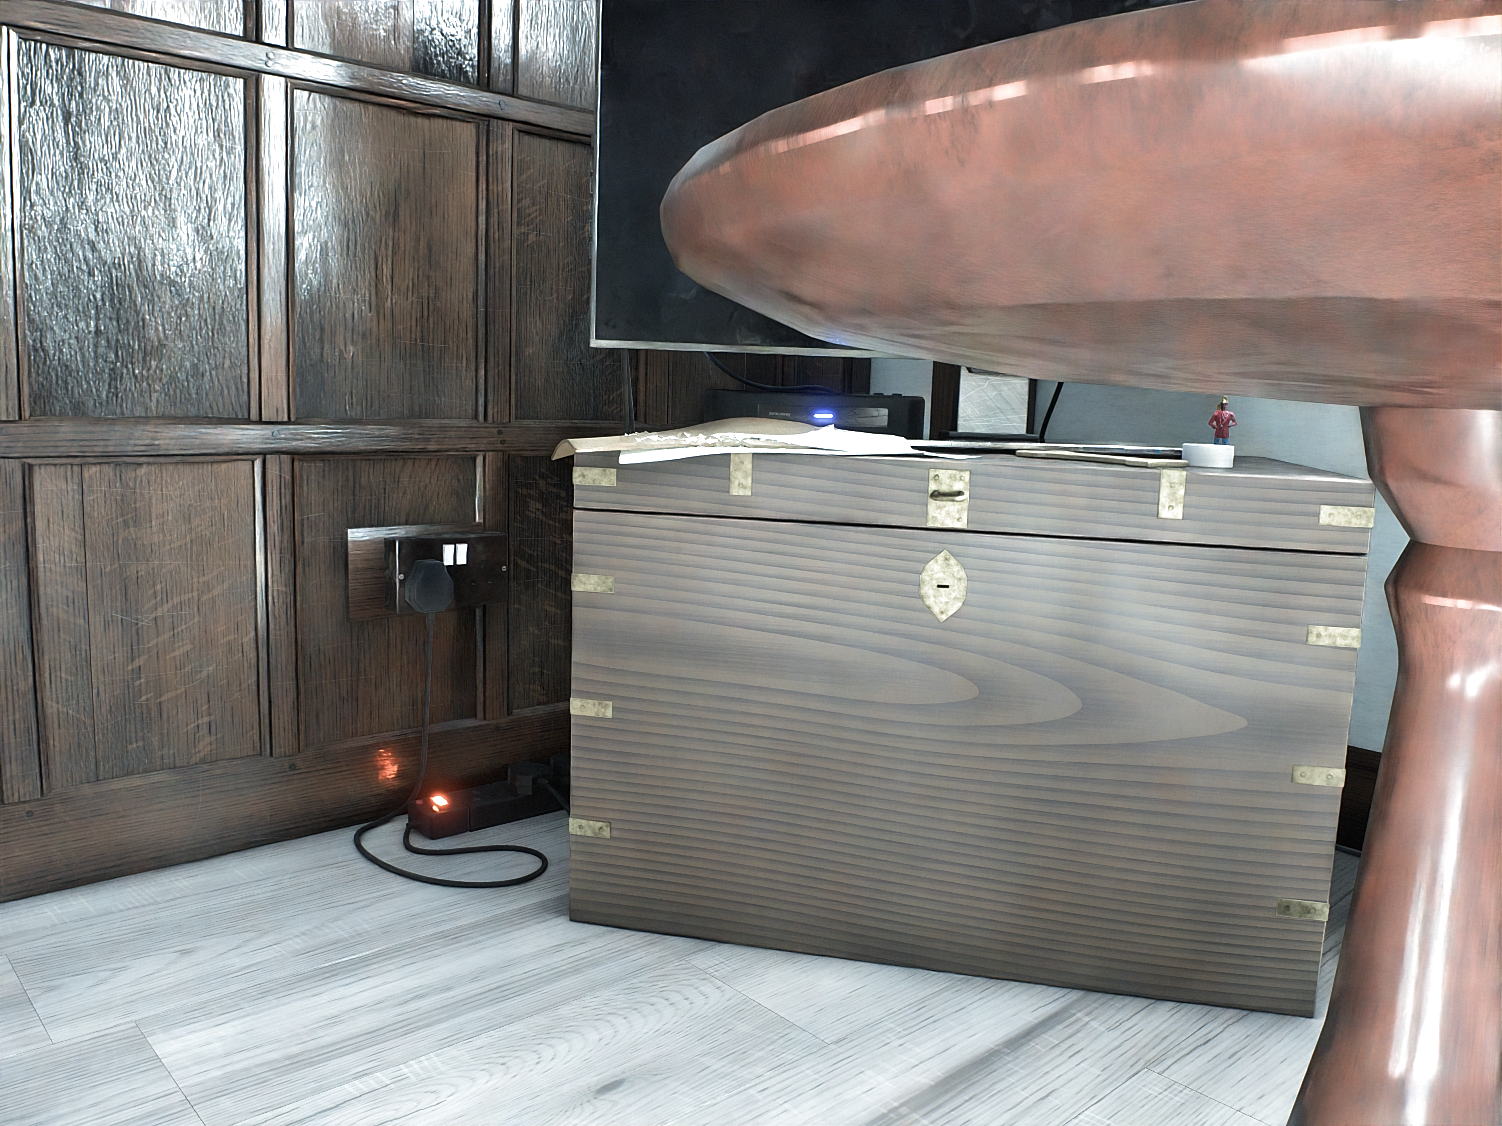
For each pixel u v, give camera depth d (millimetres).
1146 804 1031
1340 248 138
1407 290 142
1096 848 1046
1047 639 1031
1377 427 280
